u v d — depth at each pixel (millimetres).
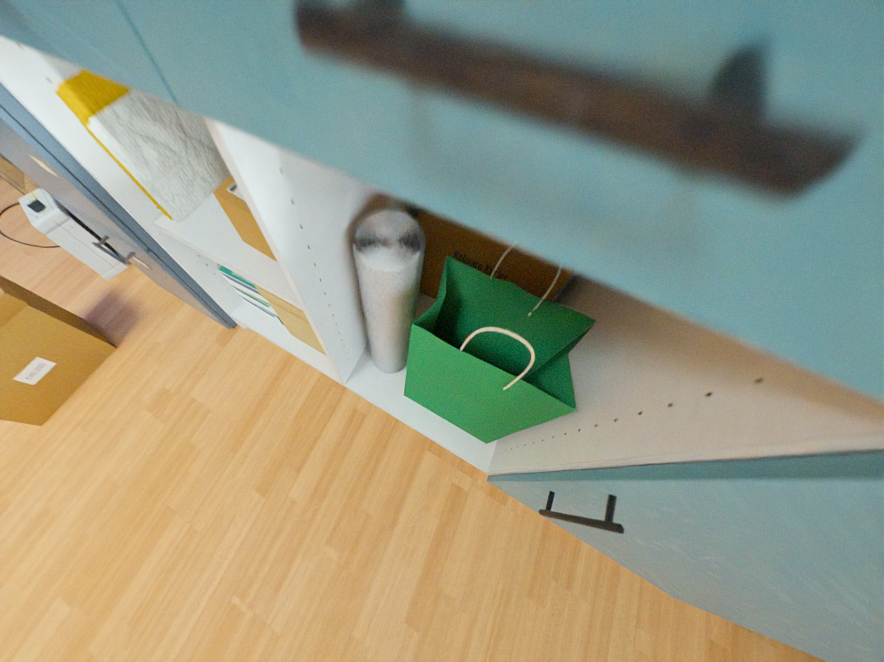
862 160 66
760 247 88
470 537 700
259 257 522
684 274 106
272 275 505
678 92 52
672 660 607
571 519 366
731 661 604
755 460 178
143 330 943
